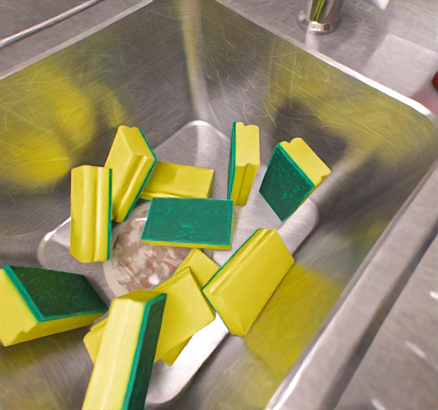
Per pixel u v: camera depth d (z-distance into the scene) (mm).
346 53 265
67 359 289
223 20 325
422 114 234
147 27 329
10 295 247
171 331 280
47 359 267
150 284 387
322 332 153
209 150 505
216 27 341
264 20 291
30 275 276
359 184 330
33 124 299
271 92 348
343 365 146
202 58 402
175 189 399
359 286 164
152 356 256
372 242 187
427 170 208
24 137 301
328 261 240
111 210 358
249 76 358
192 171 432
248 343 256
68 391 257
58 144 339
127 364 197
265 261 334
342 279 182
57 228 433
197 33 368
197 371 344
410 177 228
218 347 355
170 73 407
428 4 243
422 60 259
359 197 324
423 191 195
